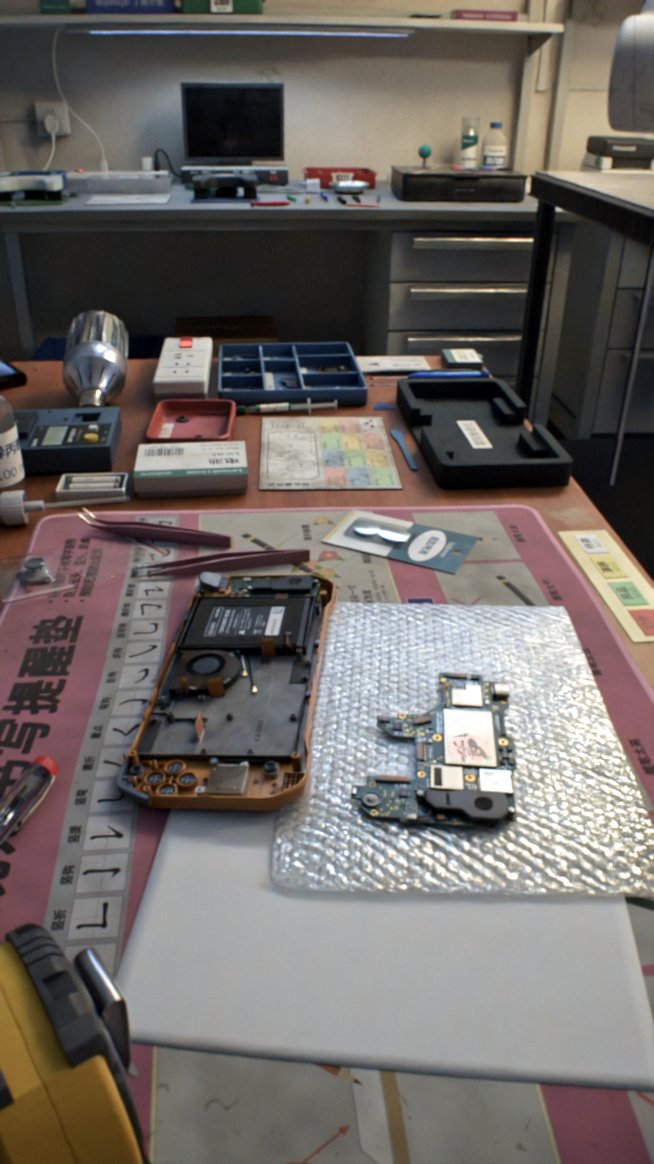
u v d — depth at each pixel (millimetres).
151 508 695
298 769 422
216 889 371
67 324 2715
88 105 2399
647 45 1149
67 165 2476
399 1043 312
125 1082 236
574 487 742
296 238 2638
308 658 500
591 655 525
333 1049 310
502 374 2288
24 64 2330
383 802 408
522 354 2079
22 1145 214
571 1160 276
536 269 1967
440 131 2510
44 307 2681
